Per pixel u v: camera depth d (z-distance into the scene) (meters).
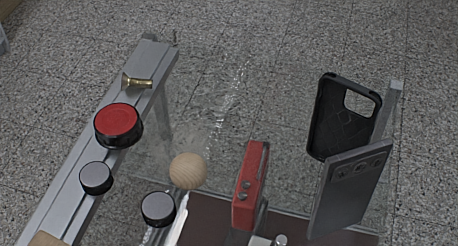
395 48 2.271
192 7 2.492
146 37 0.854
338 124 0.603
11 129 1.952
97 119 0.656
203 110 2.012
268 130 1.938
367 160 0.476
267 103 2.035
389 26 2.385
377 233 1.627
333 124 0.608
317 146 0.656
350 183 0.505
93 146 0.692
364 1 2.528
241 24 2.392
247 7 2.487
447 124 1.951
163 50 0.830
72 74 2.167
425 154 1.849
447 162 1.822
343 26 2.381
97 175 0.624
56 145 1.894
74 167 0.667
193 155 0.617
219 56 2.233
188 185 0.608
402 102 2.035
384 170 1.802
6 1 2.443
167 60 0.821
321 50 2.259
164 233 1.192
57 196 0.635
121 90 0.743
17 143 1.902
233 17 2.431
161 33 2.351
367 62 2.204
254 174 0.848
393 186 1.754
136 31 2.365
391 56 2.232
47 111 2.017
